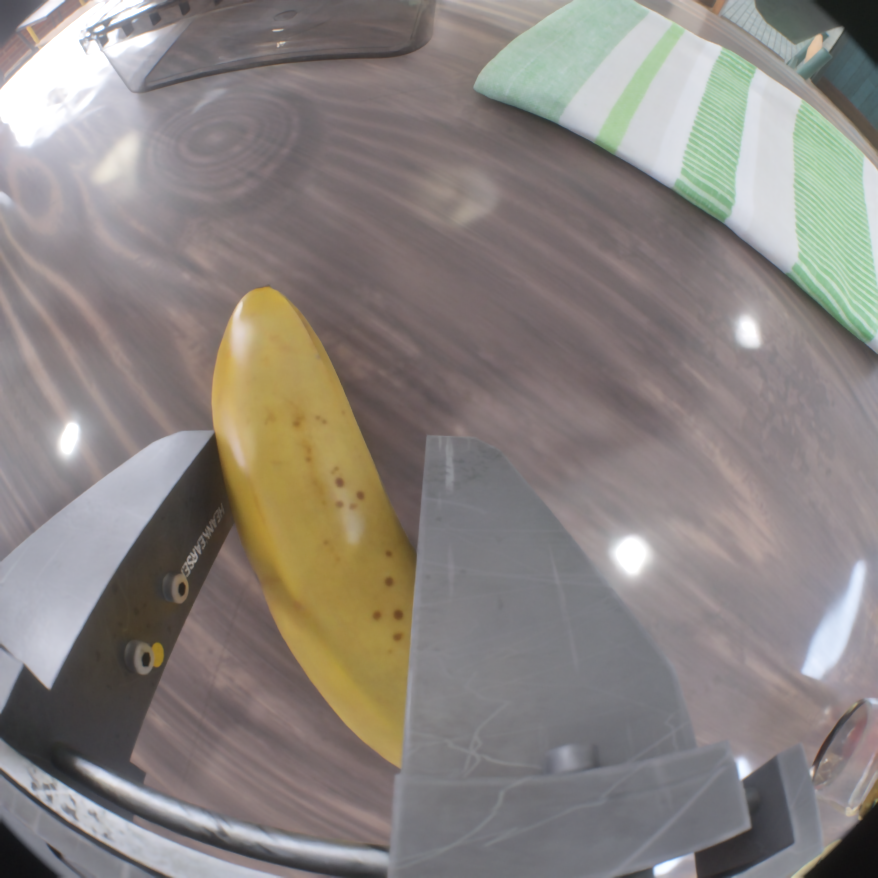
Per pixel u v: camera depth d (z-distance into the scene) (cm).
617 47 14.8
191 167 14.2
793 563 12.0
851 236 13.1
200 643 11.4
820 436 12.8
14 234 13.9
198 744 10.8
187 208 13.8
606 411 12.8
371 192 13.9
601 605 5.8
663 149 13.5
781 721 10.9
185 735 10.8
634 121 13.8
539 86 13.4
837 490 12.4
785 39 159.0
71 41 18.6
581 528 12.2
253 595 11.7
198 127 14.6
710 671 11.4
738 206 12.9
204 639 11.4
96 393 12.6
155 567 7.1
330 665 8.1
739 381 13.0
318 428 9.2
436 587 6.1
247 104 14.8
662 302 13.4
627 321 13.3
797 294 13.8
